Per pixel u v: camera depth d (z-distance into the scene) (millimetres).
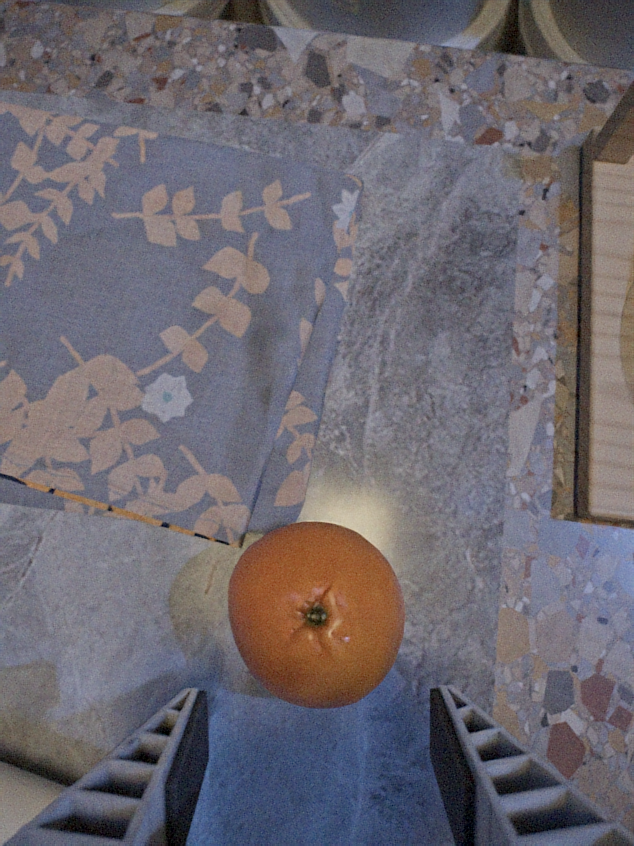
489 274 257
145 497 228
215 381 239
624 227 249
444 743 119
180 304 247
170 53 284
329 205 254
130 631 220
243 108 277
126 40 285
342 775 210
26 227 254
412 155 271
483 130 276
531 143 275
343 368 246
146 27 287
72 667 217
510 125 277
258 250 253
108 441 233
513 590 226
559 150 274
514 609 225
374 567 189
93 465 230
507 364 248
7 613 221
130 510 226
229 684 216
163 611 222
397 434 240
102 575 225
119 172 260
